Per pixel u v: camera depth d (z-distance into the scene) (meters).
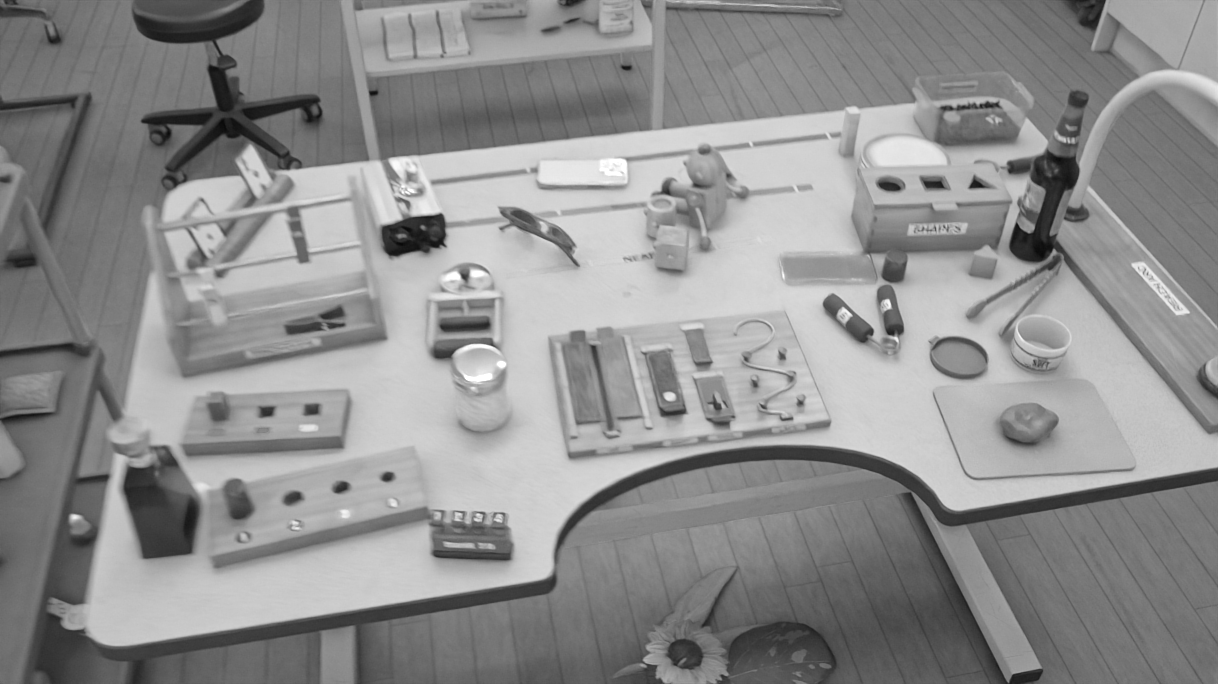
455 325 1.504
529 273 1.612
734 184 1.784
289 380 1.446
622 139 1.889
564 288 1.586
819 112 3.395
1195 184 3.095
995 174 1.637
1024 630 2.007
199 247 1.595
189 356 1.438
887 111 1.956
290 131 3.327
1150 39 3.389
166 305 1.401
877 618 2.029
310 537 1.232
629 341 1.474
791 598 2.064
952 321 1.528
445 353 1.463
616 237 1.678
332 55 3.692
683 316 1.539
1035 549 2.144
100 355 1.853
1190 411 1.391
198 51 3.723
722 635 1.999
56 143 3.287
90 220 2.988
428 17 3.219
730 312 1.545
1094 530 2.178
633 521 1.957
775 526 2.192
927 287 1.584
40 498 1.615
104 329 2.648
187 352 1.461
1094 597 2.060
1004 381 1.438
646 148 1.867
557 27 3.148
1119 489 1.310
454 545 1.211
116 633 1.157
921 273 1.609
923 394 1.421
